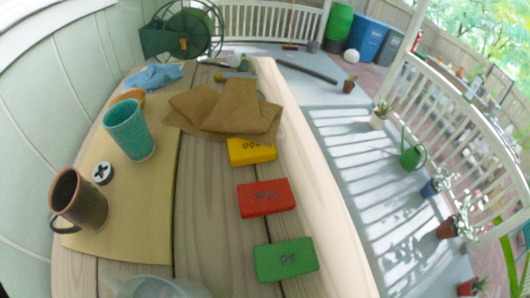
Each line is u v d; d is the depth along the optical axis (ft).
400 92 8.587
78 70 0.893
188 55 2.656
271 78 1.892
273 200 0.864
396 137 5.598
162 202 0.799
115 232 0.611
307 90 6.844
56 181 0.433
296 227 0.853
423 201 3.771
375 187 4.043
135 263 0.566
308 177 1.081
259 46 9.904
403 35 9.235
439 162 4.952
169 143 1.075
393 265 2.605
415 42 4.451
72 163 0.843
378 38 9.371
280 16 9.951
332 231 0.847
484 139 2.375
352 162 4.555
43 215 0.409
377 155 4.848
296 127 1.387
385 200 3.782
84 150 0.922
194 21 2.257
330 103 6.420
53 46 0.526
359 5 9.828
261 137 1.135
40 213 0.386
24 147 0.343
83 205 0.470
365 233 3.179
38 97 0.467
